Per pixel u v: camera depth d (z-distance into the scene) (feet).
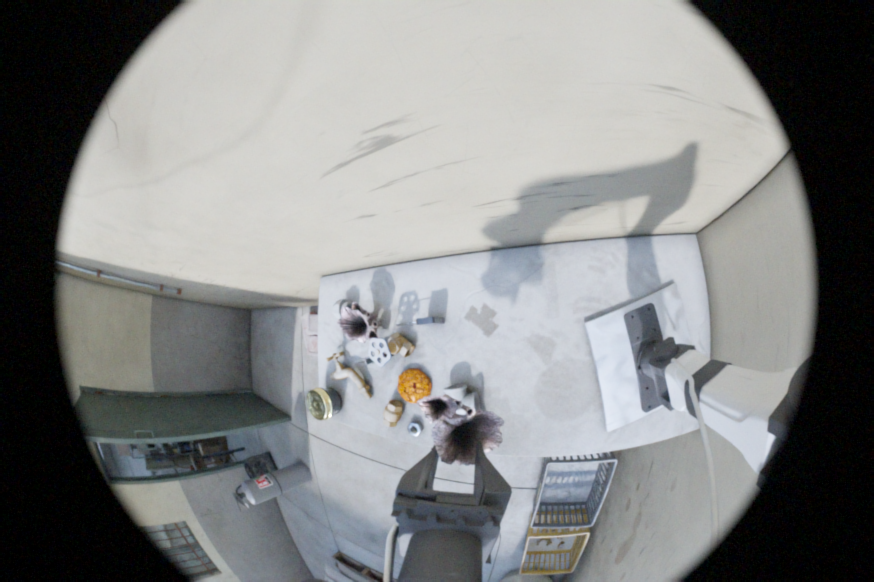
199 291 2.849
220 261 1.444
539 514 2.180
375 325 1.665
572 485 2.359
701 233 0.840
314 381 4.685
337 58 0.288
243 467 4.558
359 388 1.629
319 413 1.602
